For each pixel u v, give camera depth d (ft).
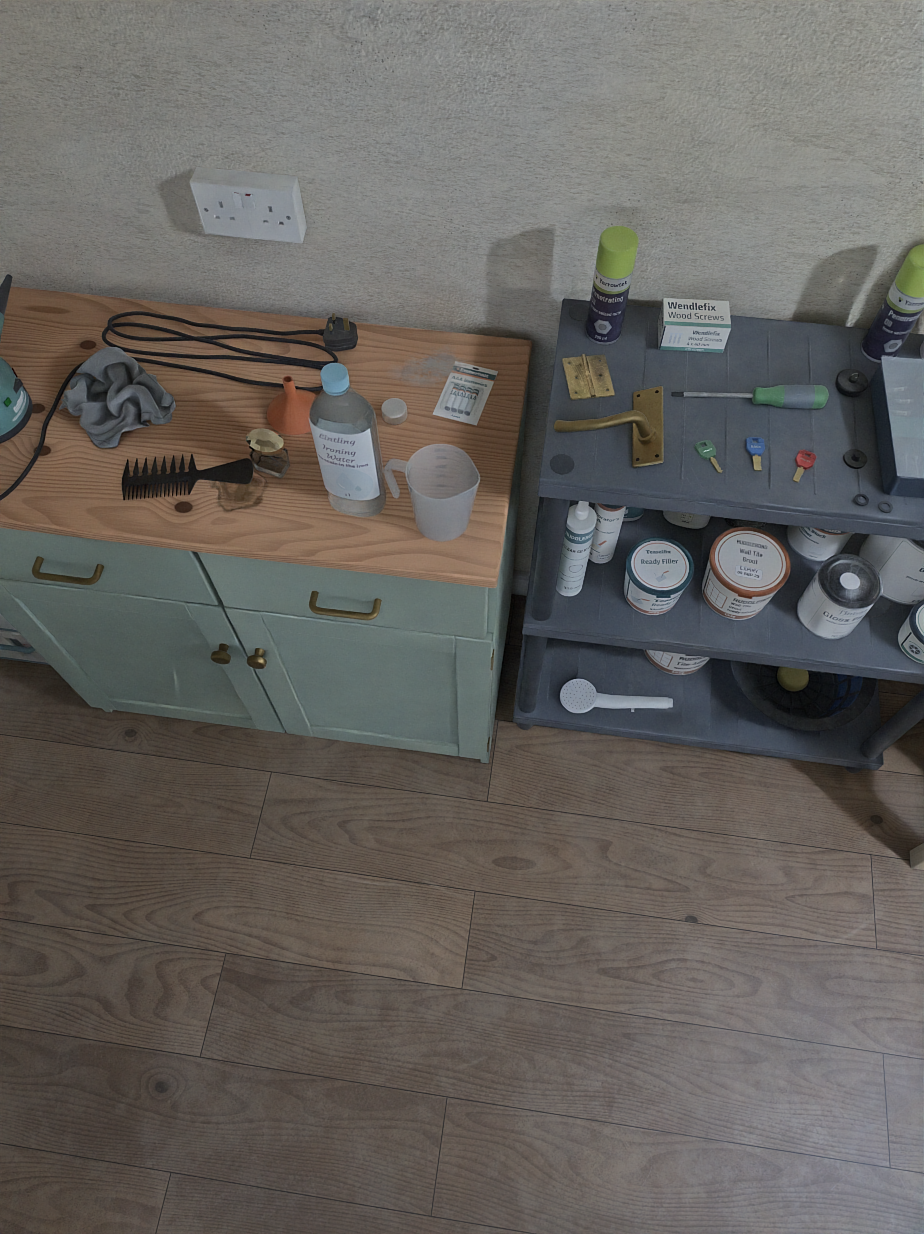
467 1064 5.719
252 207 4.251
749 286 4.393
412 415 4.567
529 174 4.032
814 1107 5.605
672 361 4.295
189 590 4.689
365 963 5.997
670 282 4.438
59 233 4.710
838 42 3.375
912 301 3.958
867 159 3.753
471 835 6.386
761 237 4.146
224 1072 5.702
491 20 3.480
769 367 4.273
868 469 4.002
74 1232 5.317
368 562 4.170
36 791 6.540
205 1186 5.421
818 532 5.166
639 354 4.315
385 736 6.260
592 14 3.410
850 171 3.809
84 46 3.801
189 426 4.538
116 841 6.373
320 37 3.629
